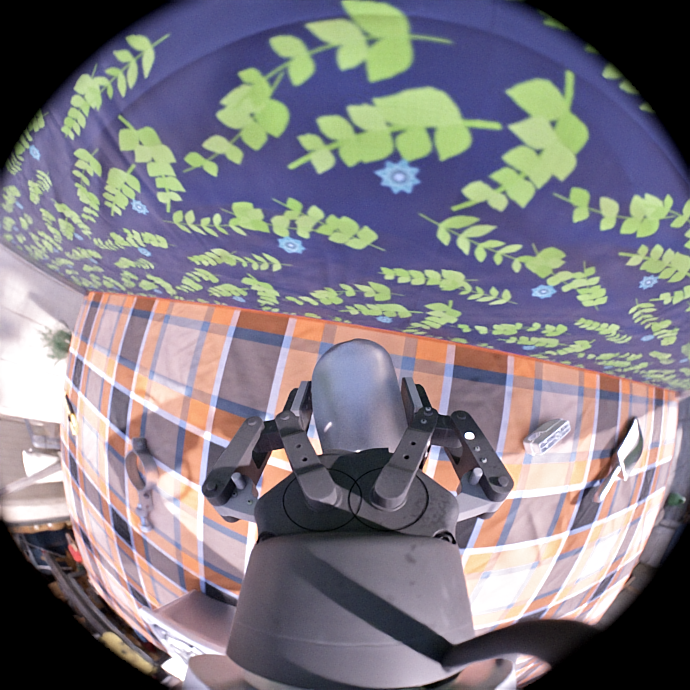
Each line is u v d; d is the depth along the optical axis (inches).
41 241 5.27
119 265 9.24
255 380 12.28
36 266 8.39
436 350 11.71
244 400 12.07
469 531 9.01
